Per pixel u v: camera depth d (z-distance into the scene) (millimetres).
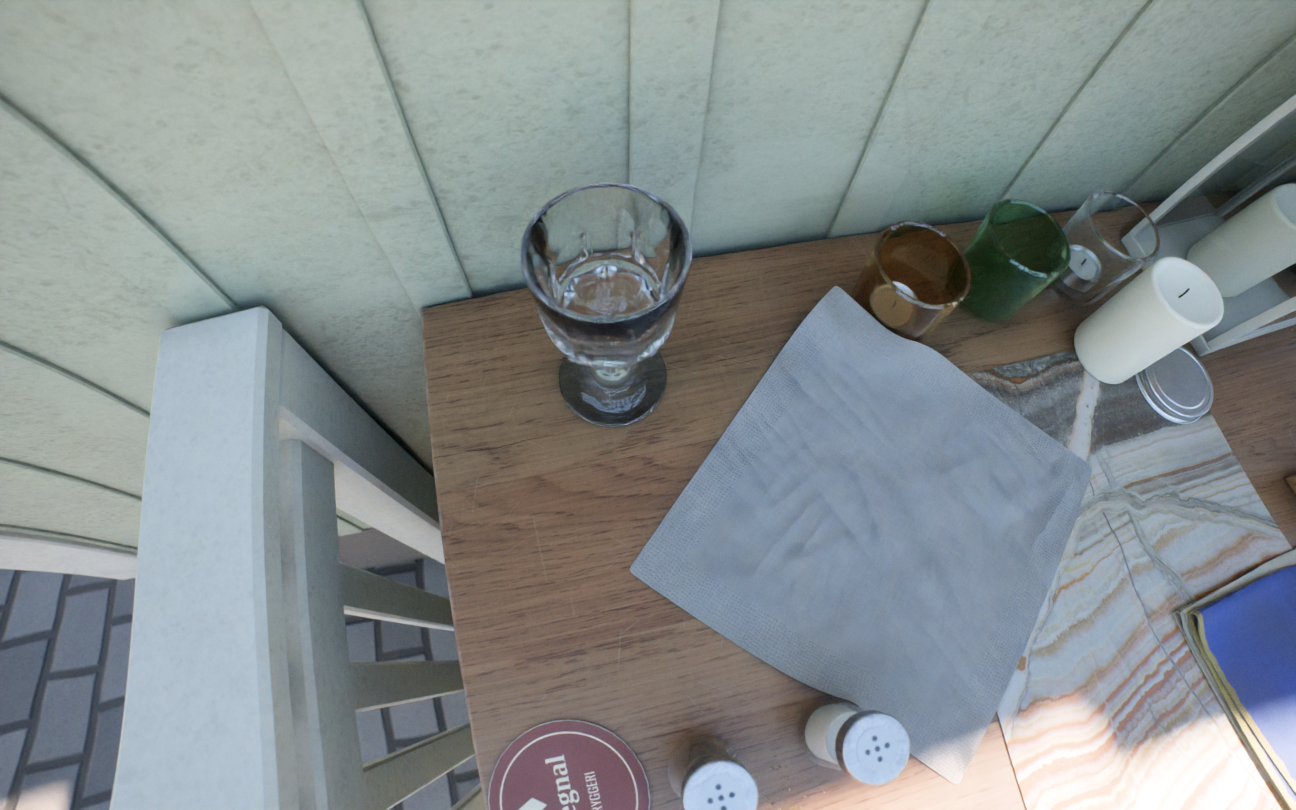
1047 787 329
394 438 661
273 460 359
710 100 336
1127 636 367
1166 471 417
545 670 351
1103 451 421
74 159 253
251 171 294
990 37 323
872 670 355
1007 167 450
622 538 384
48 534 662
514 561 375
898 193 458
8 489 541
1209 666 357
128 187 278
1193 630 365
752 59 314
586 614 365
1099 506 404
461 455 400
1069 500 403
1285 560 390
